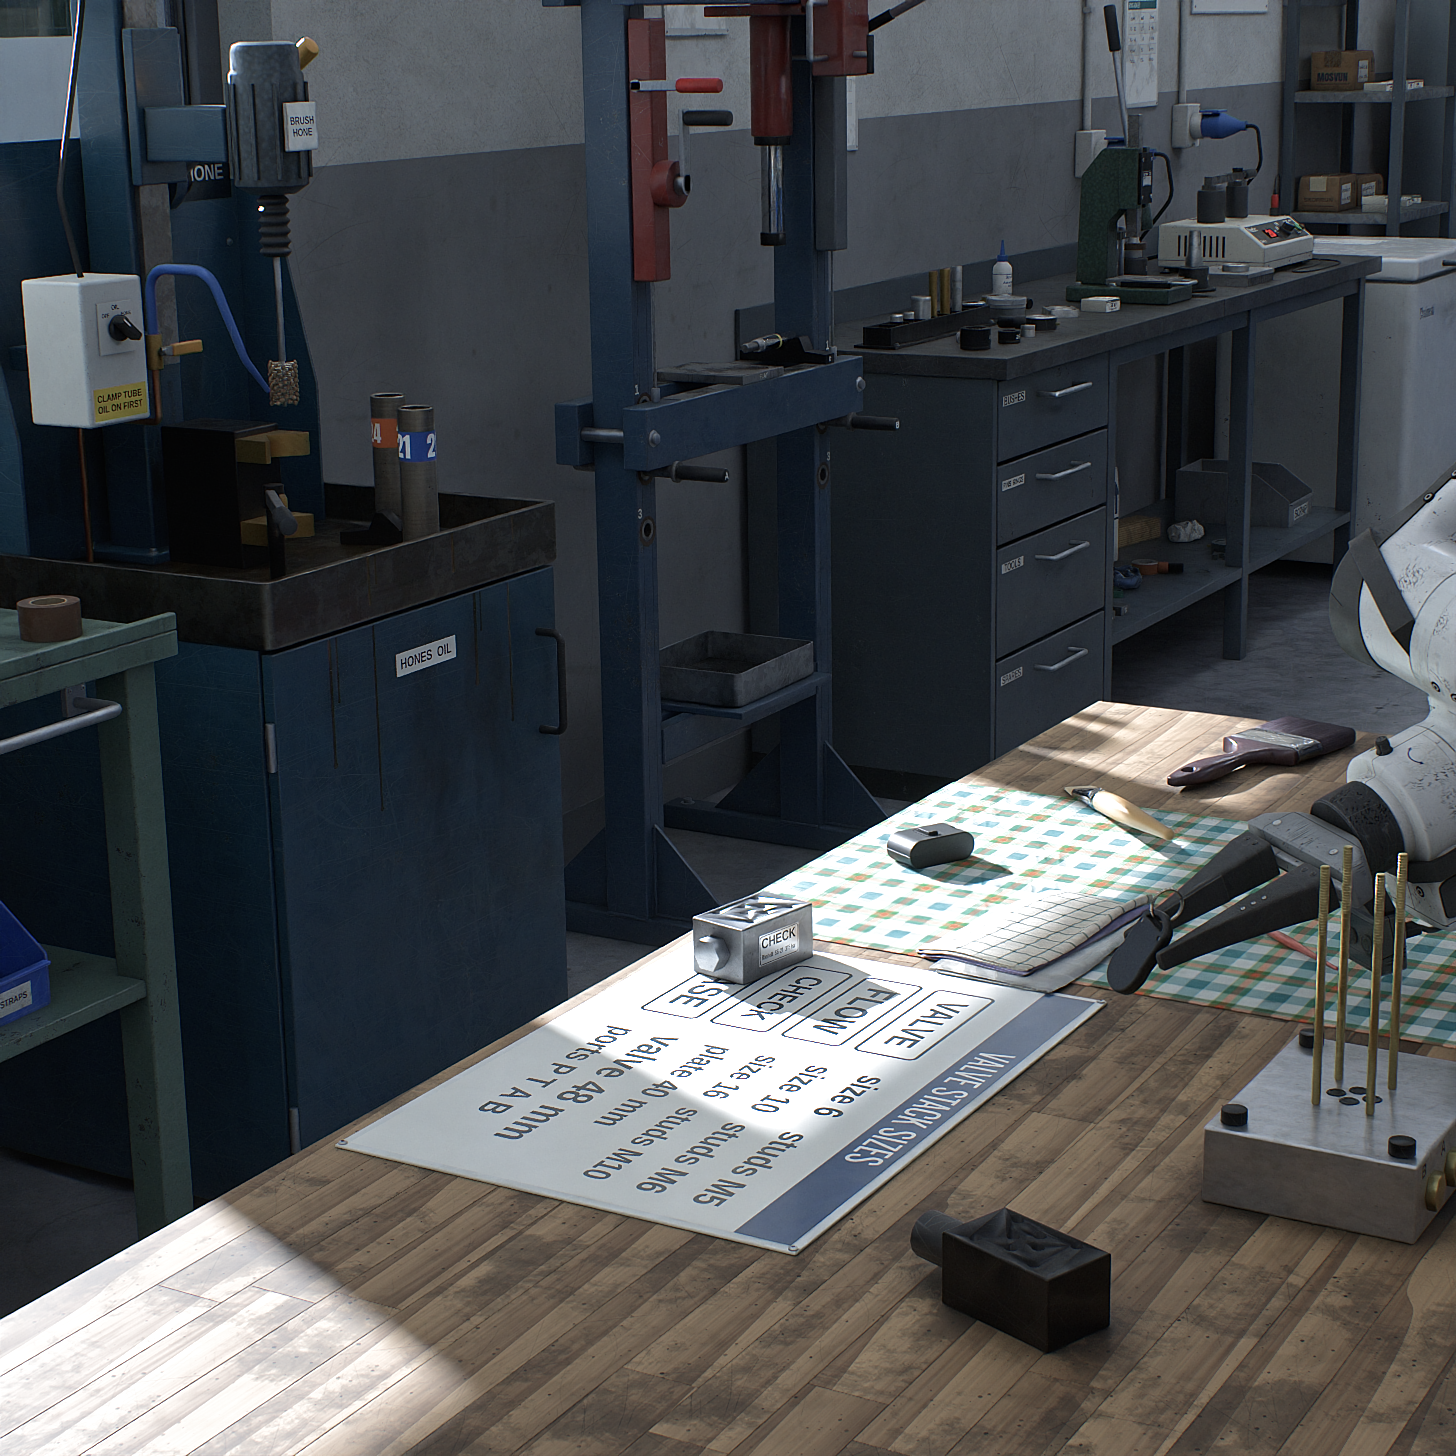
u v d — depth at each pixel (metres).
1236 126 7.101
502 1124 1.631
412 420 3.644
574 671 4.950
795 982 1.861
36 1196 3.623
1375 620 1.814
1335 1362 1.331
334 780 3.423
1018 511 5.231
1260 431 7.325
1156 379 7.271
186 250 3.844
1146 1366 1.331
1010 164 6.323
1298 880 1.751
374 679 3.471
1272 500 6.885
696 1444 1.266
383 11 4.259
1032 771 2.375
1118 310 5.804
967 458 5.126
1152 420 7.279
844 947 1.936
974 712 5.241
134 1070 3.237
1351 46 8.251
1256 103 7.696
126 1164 3.615
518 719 3.766
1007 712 5.293
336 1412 1.301
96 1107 3.620
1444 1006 1.798
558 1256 1.461
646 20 4.167
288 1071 3.432
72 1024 3.094
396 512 3.807
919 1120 1.625
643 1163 1.572
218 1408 1.307
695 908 4.524
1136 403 7.167
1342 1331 1.362
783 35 4.621
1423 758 1.781
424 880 3.616
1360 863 1.740
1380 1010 1.793
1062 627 5.518
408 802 3.565
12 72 3.769
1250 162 7.708
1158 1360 1.336
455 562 3.587
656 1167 1.566
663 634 5.207
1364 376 7.148
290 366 3.572
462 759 3.660
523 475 4.737
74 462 3.699
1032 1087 1.678
